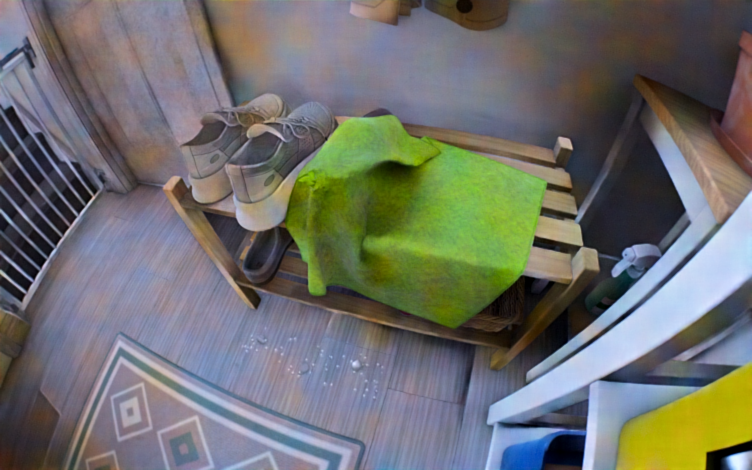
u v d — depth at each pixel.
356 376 0.689
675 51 0.279
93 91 0.802
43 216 0.842
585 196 0.571
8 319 0.672
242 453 0.580
